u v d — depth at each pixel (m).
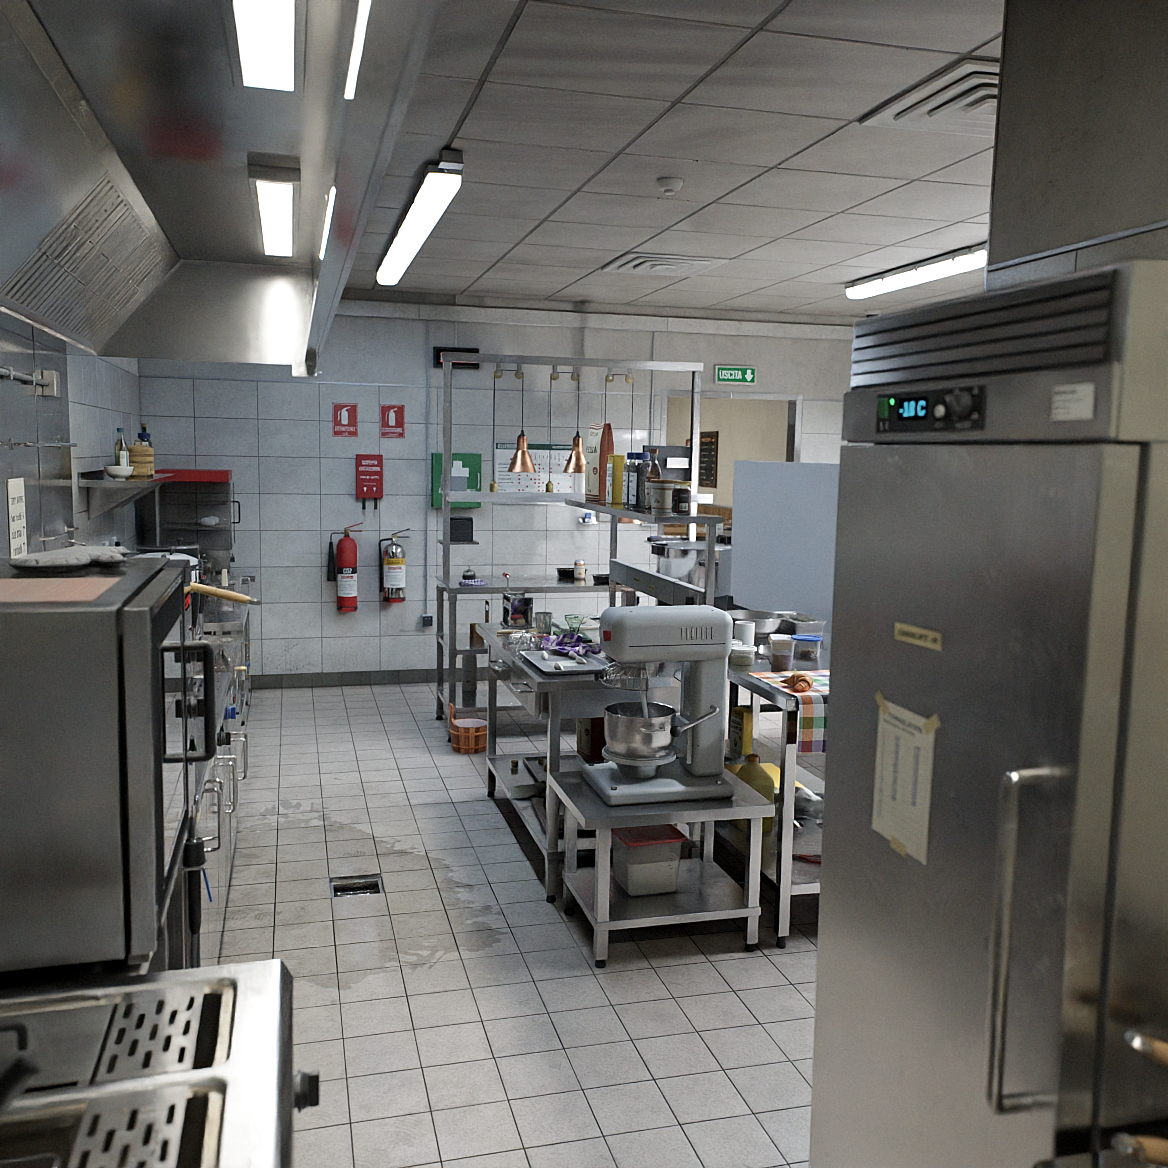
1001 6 2.617
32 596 1.732
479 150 3.917
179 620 2.114
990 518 1.420
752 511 5.941
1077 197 2.212
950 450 1.503
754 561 5.922
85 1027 1.557
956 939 1.507
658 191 4.472
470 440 7.693
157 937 1.740
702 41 2.853
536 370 7.759
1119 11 2.105
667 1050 3.084
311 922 3.867
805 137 3.686
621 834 3.765
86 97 2.621
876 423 1.691
